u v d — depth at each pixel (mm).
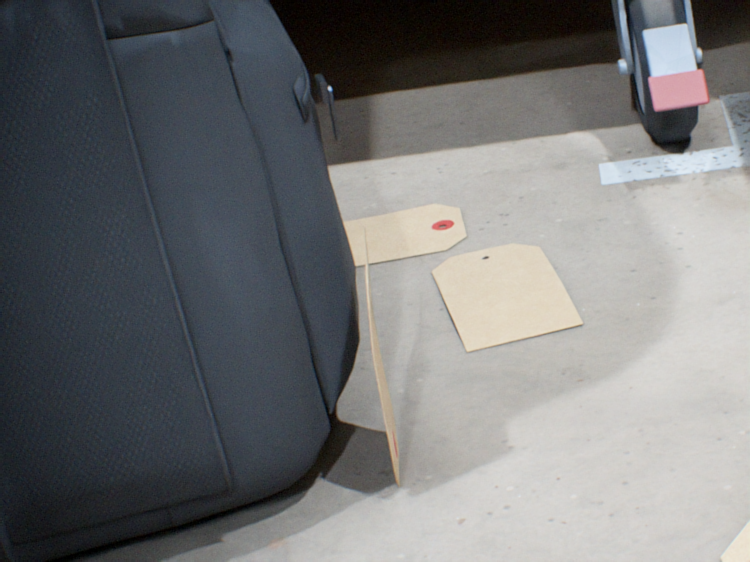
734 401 811
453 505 772
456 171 1042
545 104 1104
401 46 1213
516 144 1062
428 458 804
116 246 693
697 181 994
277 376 747
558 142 1057
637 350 857
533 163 1038
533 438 807
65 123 671
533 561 733
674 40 976
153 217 698
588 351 862
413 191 1028
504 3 1255
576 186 1007
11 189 673
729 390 819
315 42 1240
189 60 694
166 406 720
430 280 939
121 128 682
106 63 673
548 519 755
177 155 700
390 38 1228
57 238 683
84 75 670
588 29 1196
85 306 695
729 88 1091
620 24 1015
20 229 678
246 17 755
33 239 681
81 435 711
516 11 1240
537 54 1171
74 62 667
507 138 1071
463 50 1193
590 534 743
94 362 703
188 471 735
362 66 1192
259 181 730
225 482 748
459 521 761
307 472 806
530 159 1043
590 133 1062
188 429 727
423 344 886
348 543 758
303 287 764
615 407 819
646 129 1026
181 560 761
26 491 718
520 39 1196
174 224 708
